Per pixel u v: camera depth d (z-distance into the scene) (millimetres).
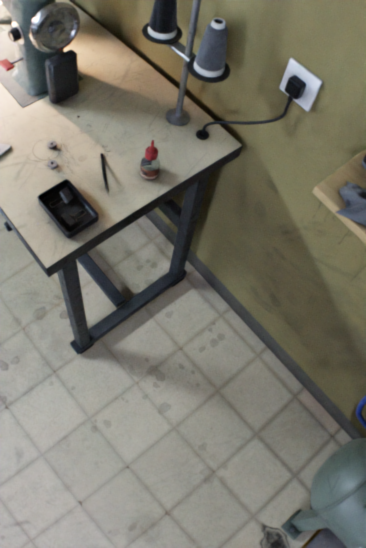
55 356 1590
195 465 1480
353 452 1165
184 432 1527
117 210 993
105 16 1296
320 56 827
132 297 1729
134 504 1397
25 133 1062
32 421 1476
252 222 1334
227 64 957
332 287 1208
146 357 1632
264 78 976
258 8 868
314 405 1622
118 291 1652
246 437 1543
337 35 769
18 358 1568
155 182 1039
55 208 971
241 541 1378
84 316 1369
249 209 1310
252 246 1406
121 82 1178
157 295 1716
